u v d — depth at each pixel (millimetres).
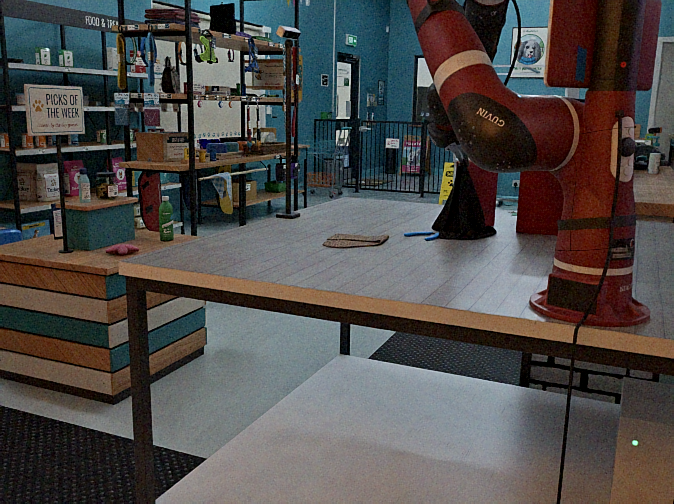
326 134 10334
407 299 1271
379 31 12003
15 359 2947
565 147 1152
